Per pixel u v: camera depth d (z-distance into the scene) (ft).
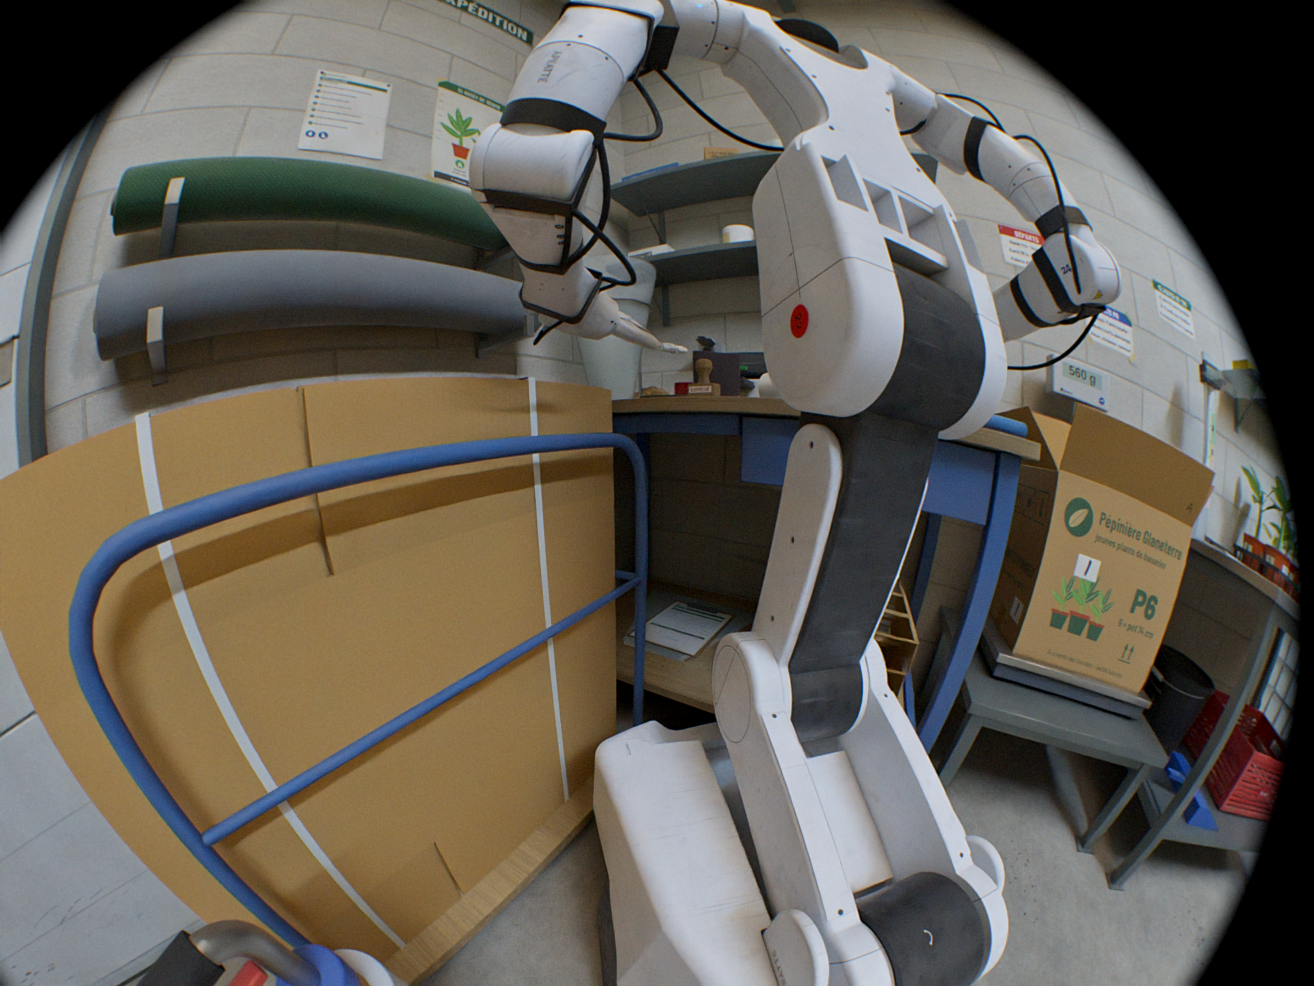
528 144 0.578
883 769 1.289
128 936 0.866
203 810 0.788
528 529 1.768
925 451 0.915
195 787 0.770
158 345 0.826
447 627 1.526
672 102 2.425
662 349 2.133
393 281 1.667
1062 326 1.475
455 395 1.283
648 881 1.287
